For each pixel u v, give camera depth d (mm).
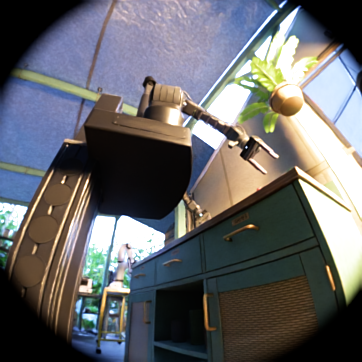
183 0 1464
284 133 1355
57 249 328
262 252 471
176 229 1887
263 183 1392
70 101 2121
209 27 1698
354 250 435
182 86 2242
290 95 858
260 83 958
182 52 1883
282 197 477
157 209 714
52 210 375
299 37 1492
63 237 345
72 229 371
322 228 366
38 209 361
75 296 428
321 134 912
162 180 566
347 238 446
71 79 1920
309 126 991
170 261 783
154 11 1508
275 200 493
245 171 1595
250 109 1101
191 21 1629
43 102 2030
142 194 626
